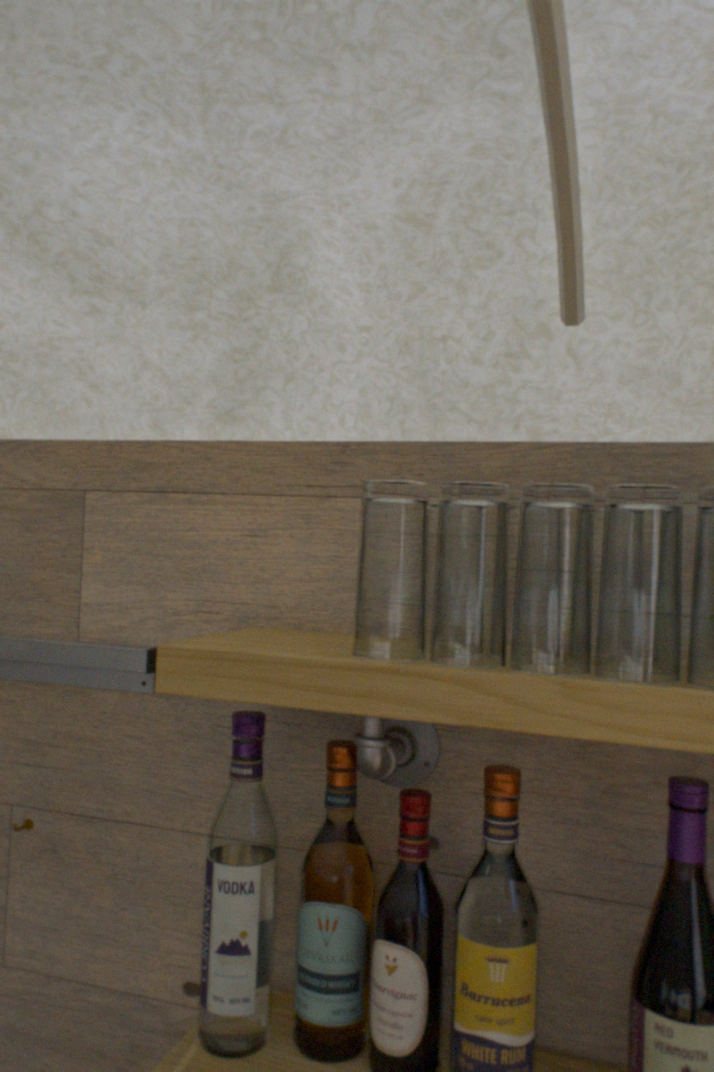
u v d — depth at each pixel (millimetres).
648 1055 712
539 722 676
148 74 683
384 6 605
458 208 789
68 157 786
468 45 635
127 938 1014
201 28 633
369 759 809
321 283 886
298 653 752
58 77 692
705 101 666
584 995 855
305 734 950
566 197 712
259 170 777
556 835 866
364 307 896
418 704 706
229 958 823
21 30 646
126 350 1001
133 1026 1009
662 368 855
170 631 1005
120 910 1017
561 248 761
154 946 1003
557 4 551
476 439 929
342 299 895
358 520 936
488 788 777
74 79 693
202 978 840
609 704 660
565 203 717
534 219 787
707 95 661
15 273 947
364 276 869
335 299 897
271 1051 839
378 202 795
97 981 1025
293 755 954
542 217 784
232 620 980
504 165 742
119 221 860
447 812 900
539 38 575
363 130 724
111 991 1019
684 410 861
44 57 672
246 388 987
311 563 952
